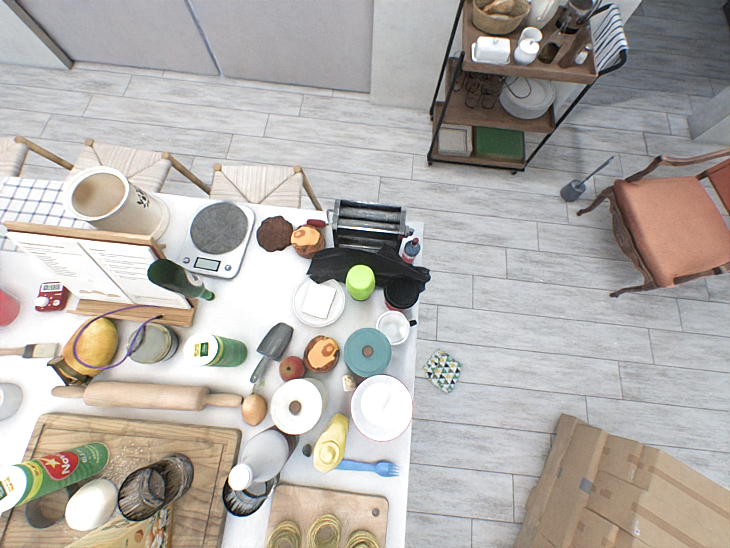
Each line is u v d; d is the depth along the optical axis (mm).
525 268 1841
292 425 593
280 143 2043
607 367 1685
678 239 1507
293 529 639
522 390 1633
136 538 542
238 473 456
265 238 849
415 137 2097
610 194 1709
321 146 2048
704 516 1054
